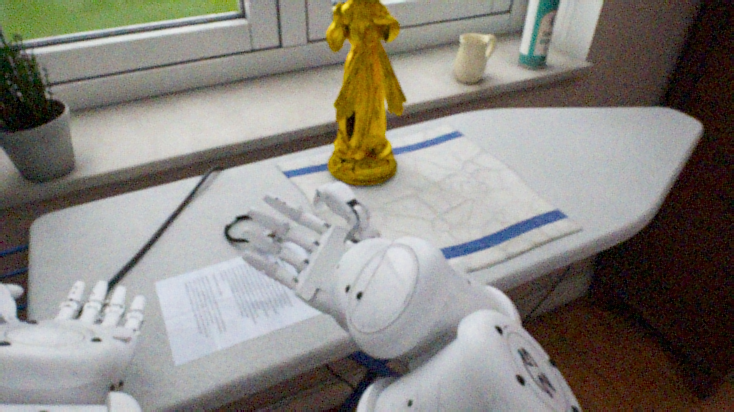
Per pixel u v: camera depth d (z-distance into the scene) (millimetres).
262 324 542
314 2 969
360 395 1022
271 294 577
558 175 777
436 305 279
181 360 505
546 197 731
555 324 1657
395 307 287
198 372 494
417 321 276
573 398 266
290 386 1292
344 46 1046
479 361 234
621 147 847
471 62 962
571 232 668
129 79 892
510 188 746
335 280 364
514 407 222
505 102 1063
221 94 942
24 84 639
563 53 1131
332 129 873
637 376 1500
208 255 627
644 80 1241
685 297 1407
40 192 707
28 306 561
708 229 1295
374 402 283
